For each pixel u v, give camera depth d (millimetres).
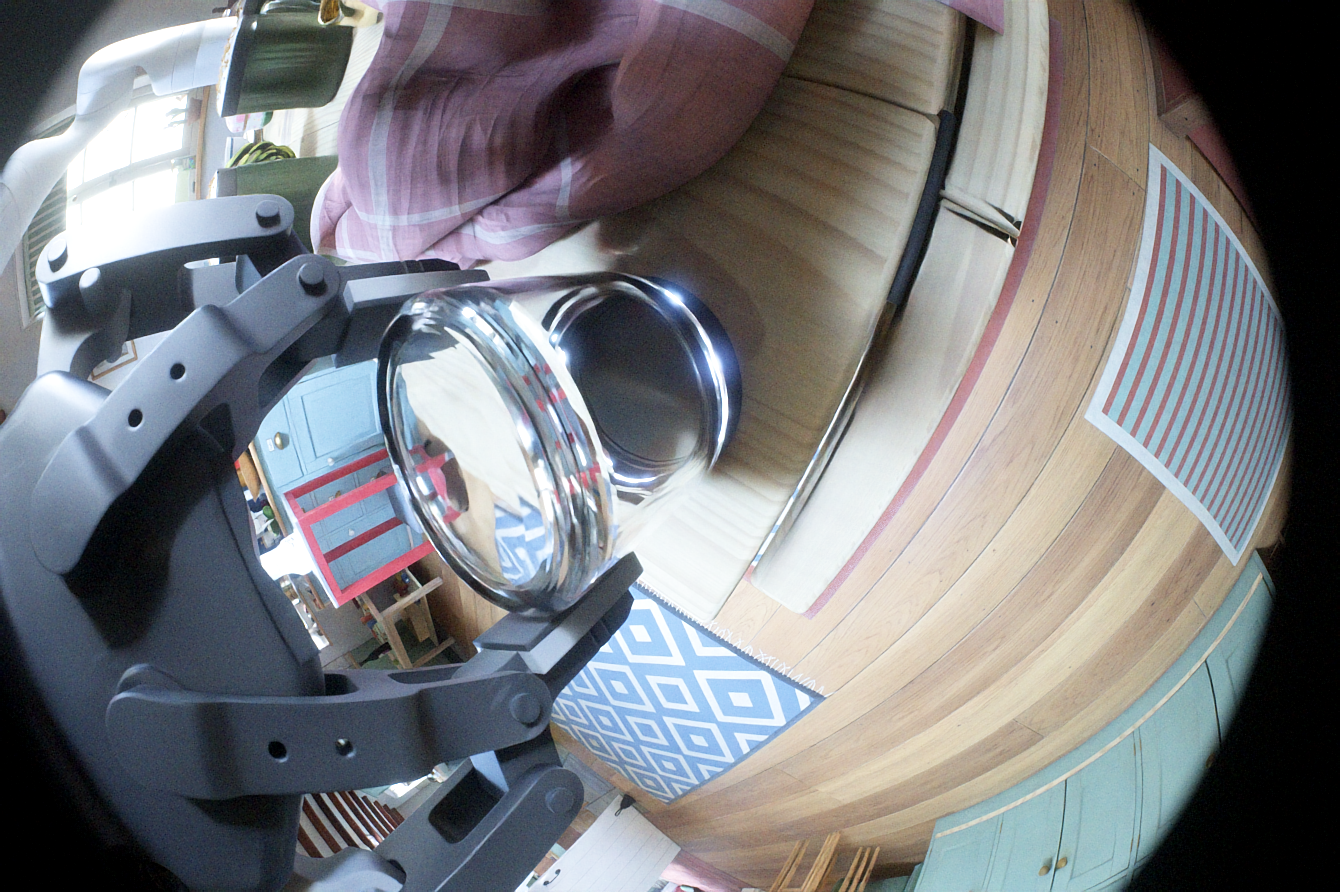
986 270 76
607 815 2334
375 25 138
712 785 1634
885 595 828
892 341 100
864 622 883
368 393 1818
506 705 55
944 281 85
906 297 93
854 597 884
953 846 633
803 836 1376
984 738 693
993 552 630
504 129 77
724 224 89
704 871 2504
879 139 60
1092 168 261
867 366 110
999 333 521
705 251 95
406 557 1525
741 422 106
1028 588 580
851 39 52
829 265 78
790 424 98
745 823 1630
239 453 58
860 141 63
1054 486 509
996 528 616
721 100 59
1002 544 613
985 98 54
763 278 89
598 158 83
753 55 50
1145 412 319
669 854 2331
